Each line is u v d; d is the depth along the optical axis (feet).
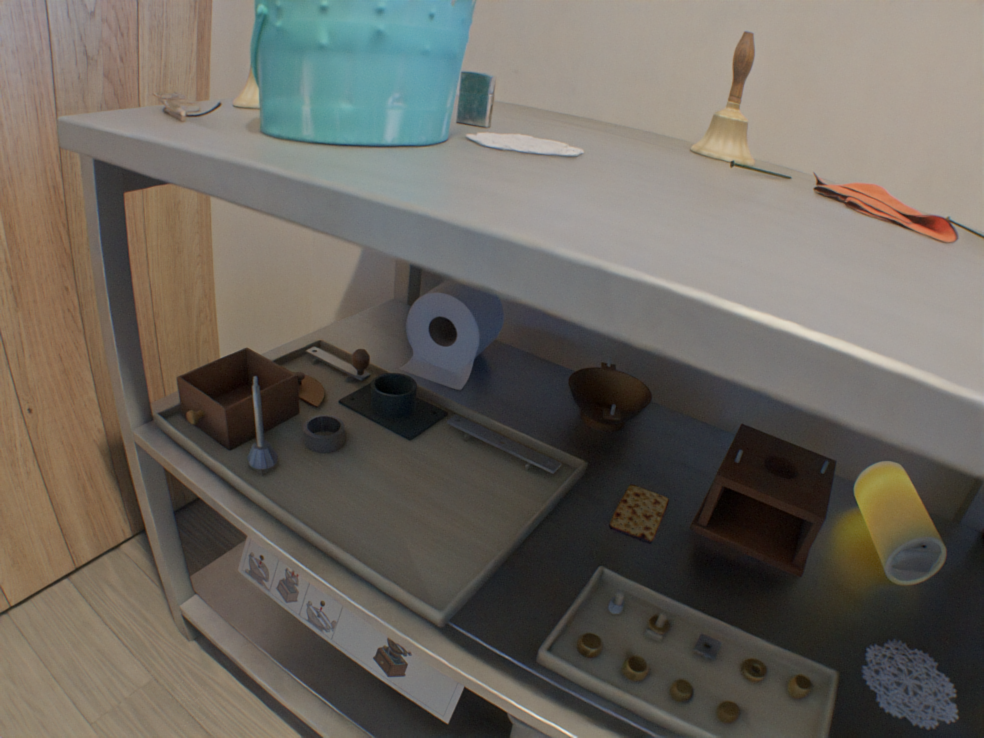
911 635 1.829
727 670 1.672
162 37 2.621
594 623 1.803
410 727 2.475
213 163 1.317
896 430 0.753
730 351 0.849
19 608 2.854
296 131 1.479
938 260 1.403
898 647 1.775
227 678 2.825
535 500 2.293
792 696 1.588
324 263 4.328
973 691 1.619
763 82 2.493
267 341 4.277
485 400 2.901
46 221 2.461
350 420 2.582
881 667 1.705
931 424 0.723
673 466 2.619
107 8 2.326
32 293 2.510
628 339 0.929
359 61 1.386
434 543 2.026
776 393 0.833
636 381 2.924
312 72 1.389
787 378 0.817
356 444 2.443
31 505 2.795
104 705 2.510
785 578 2.064
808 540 2.029
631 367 3.338
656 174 1.707
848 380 0.770
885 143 2.305
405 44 1.407
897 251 1.386
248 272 3.912
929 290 1.105
